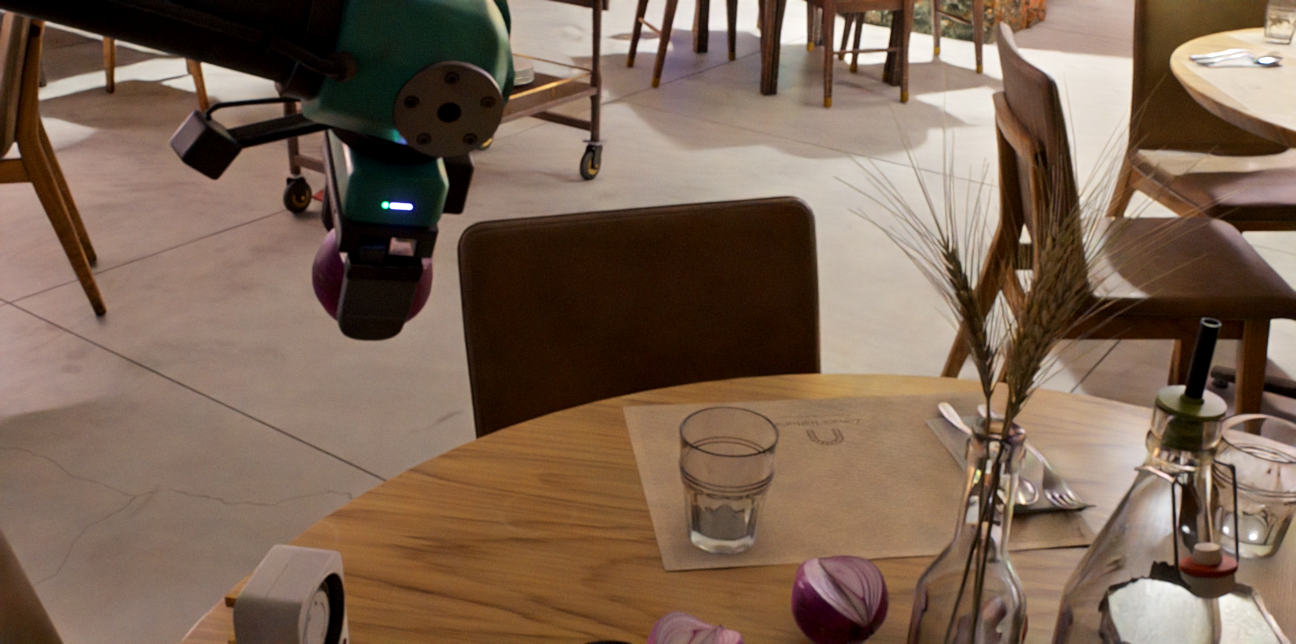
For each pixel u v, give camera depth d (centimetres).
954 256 64.6
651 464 117.9
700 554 105.5
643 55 569.0
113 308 319.4
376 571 102.2
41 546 230.0
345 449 262.8
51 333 306.0
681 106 497.7
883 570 104.4
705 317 154.3
